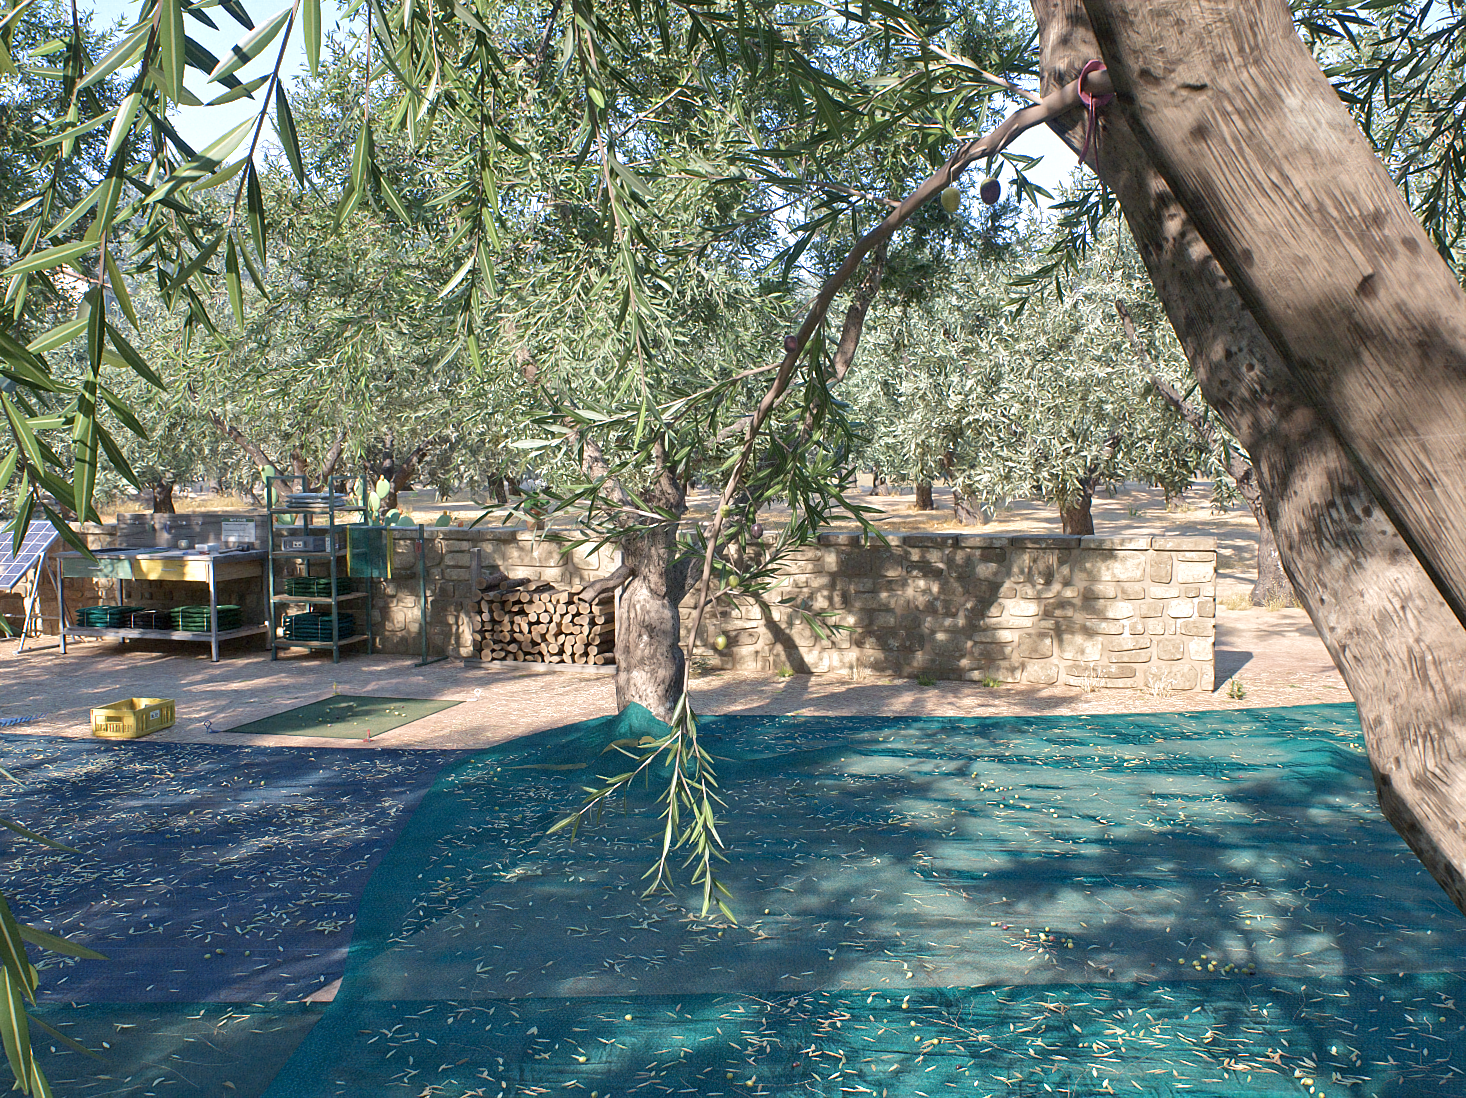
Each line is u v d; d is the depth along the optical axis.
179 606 12.503
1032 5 1.388
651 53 5.817
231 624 11.806
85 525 12.772
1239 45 0.444
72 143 1.221
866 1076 3.861
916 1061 3.950
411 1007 4.365
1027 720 8.733
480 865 5.835
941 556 10.219
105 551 12.041
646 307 1.111
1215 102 0.456
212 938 4.999
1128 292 12.829
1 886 5.617
